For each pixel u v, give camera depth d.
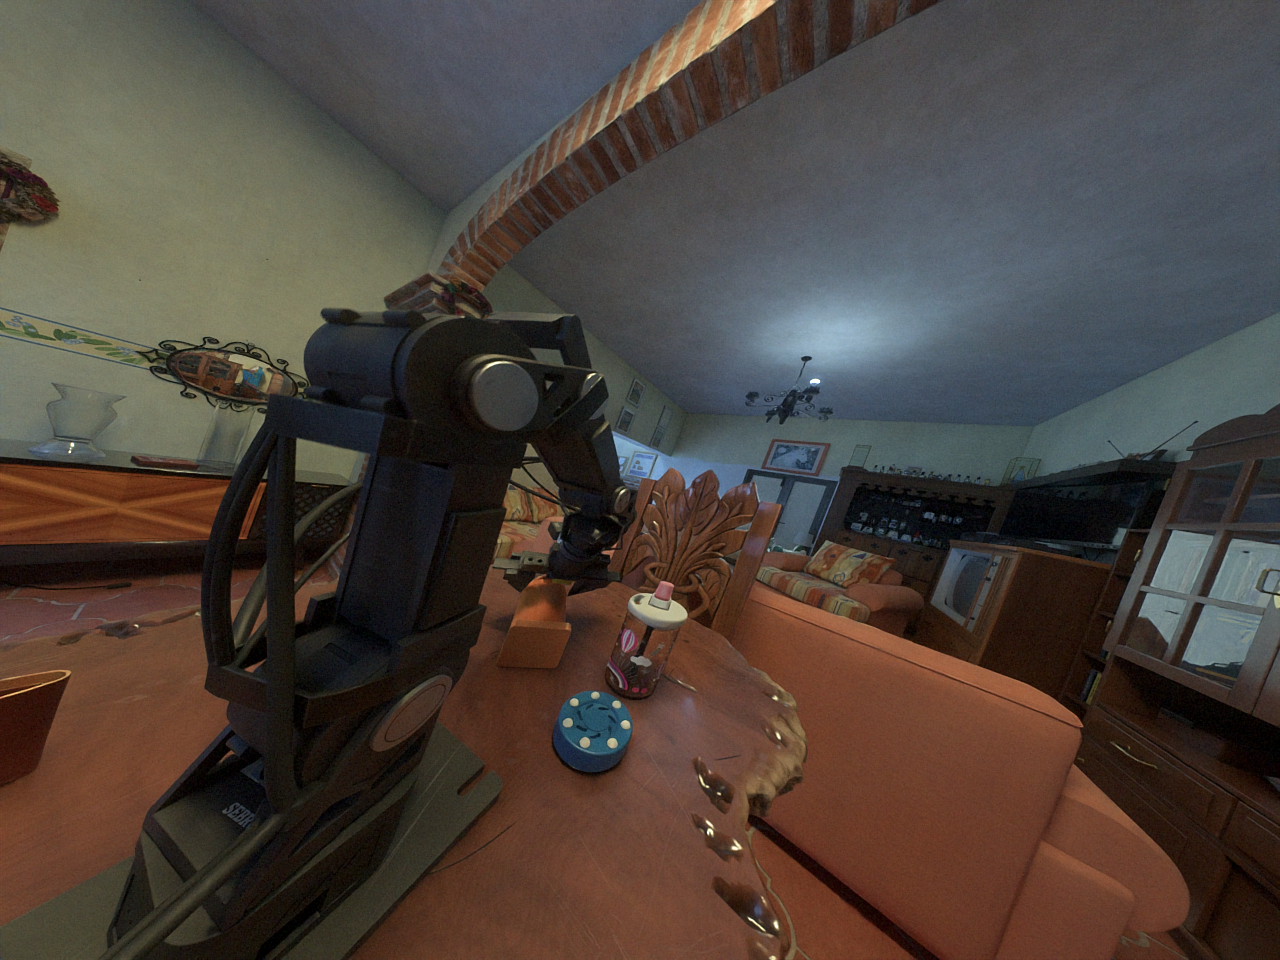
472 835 0.197
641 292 2.203
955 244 1.376
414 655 0.146
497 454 0.157
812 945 0.595
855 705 0.708
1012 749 0.573
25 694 0.170
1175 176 1.001
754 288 1.919
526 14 0.955
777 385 3.277
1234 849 0.686
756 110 1.064
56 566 1.209
